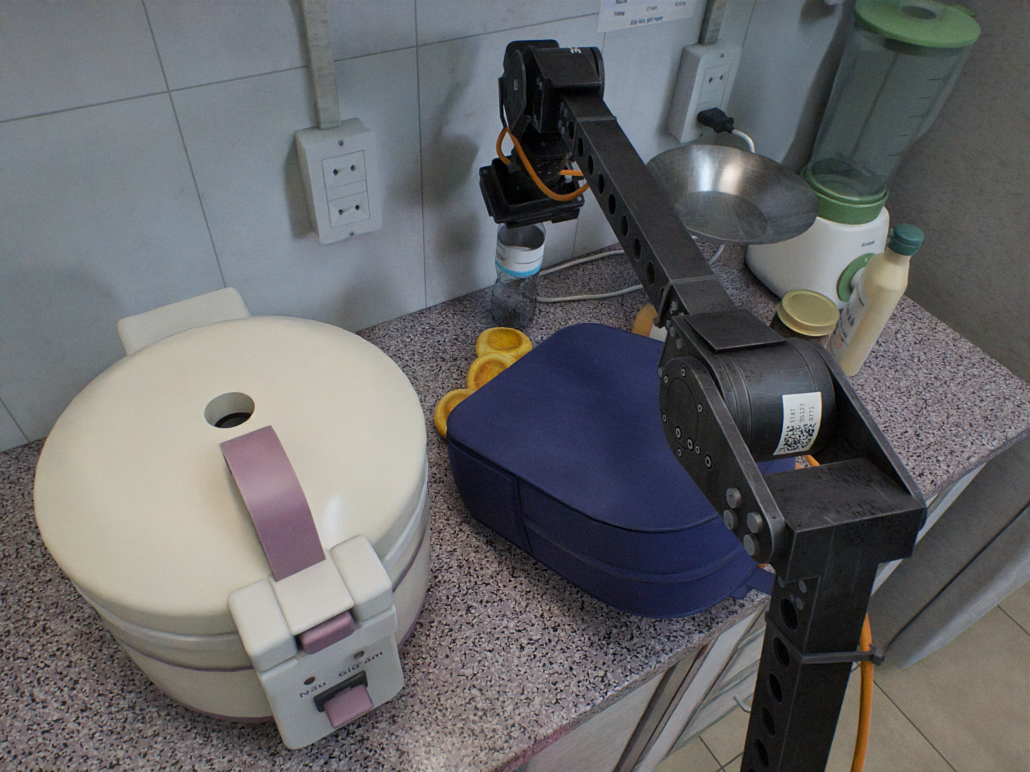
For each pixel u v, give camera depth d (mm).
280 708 536
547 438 692
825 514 342
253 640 442
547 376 769
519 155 732
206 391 543
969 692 1578
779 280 1067
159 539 468
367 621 494
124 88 656
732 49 977
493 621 729
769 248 1074
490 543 788
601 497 624
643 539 598
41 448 833
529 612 737
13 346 757
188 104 693
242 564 470
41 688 659
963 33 830
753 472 354
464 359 972
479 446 704
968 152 1034
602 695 686
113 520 475
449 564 768
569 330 851
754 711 432
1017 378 1016
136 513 477
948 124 1044
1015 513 1167
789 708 392
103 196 707
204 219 777
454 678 688
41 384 802
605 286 1094
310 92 748
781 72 1116
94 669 673
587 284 1094
